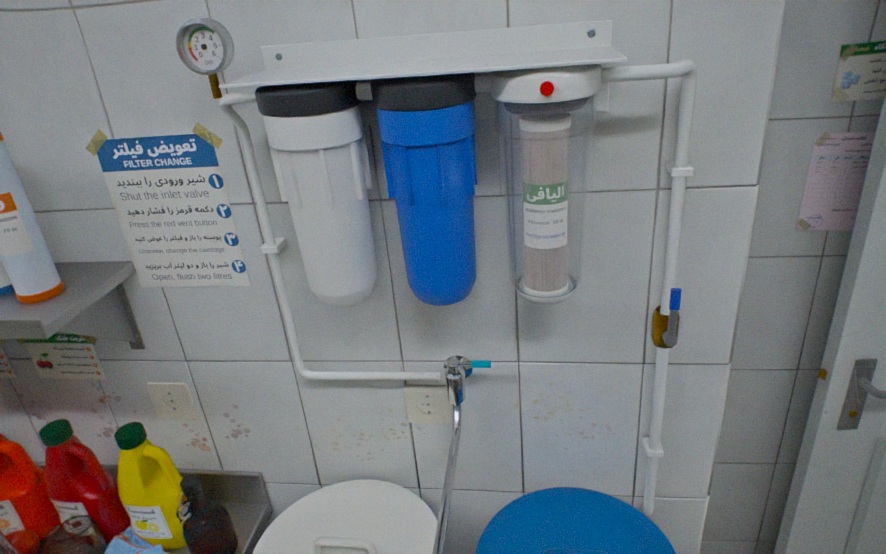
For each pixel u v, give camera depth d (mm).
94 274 940
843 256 1240
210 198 908
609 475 1063
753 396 1421
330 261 790
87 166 912
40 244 853
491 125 808
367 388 1043
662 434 1008
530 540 974
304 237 785
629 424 1007
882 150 971
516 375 991
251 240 935
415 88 660
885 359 1139
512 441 1056
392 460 1112
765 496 1557
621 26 734
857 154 1140
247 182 892
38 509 1132
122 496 1057
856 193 1173
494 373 995
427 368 1008
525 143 721
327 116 703
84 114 873
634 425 1007
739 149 783
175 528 1084
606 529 982
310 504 1074
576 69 649
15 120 891
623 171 815
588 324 930
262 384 1067
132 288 1006
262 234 929
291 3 769
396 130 695
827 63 1080
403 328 976
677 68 675
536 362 976
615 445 1031
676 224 805
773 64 732
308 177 735
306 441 1117
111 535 1119
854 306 1087
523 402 1014
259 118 844
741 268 857
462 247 774
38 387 1142
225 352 1044
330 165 733
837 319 1127
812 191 1182
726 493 1567
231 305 997
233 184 896
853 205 1184
